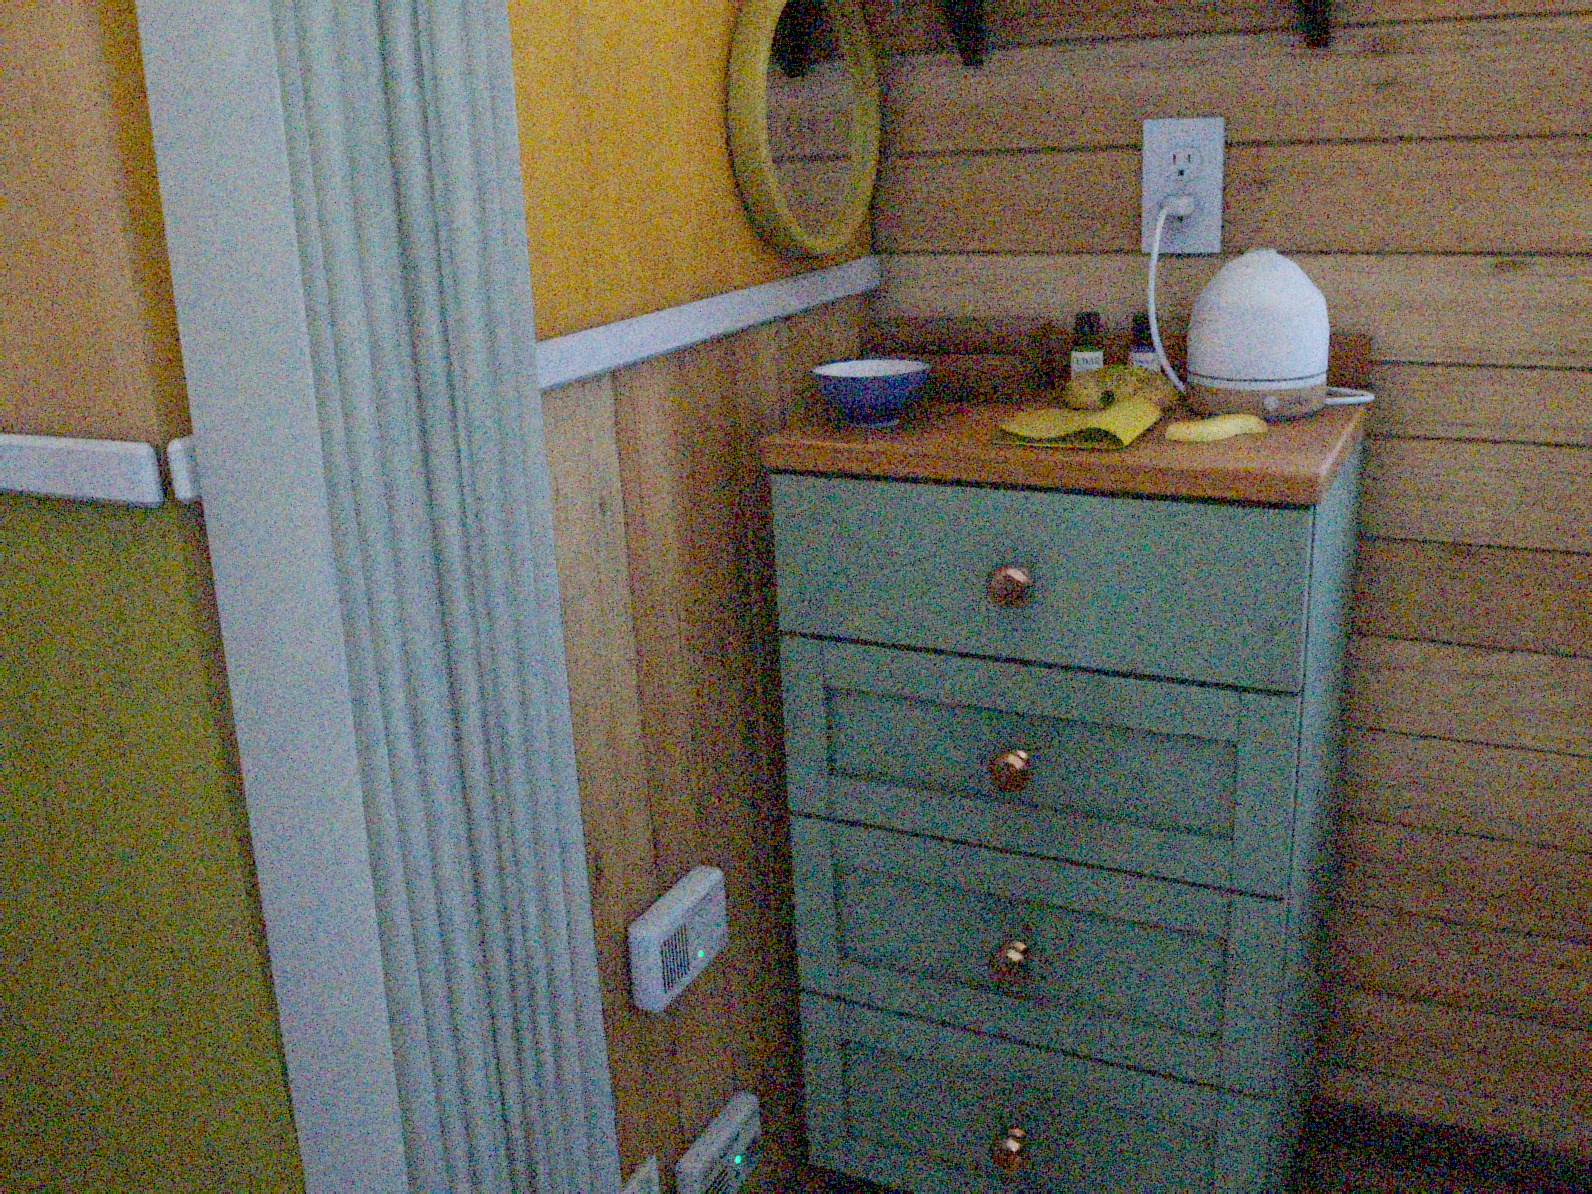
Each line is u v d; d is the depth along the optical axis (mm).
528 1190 939
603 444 1044
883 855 1237
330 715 731
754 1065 1366
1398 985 1402
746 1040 1345
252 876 785
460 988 857
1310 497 983
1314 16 1154
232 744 764
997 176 1343
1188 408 1195
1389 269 1216
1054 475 1061
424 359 776
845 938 1293
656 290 1086
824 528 1167
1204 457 1032
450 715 812
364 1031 786
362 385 723
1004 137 1329
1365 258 1222
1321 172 1217
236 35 634
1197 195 1262
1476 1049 1385
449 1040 844
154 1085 882
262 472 697
